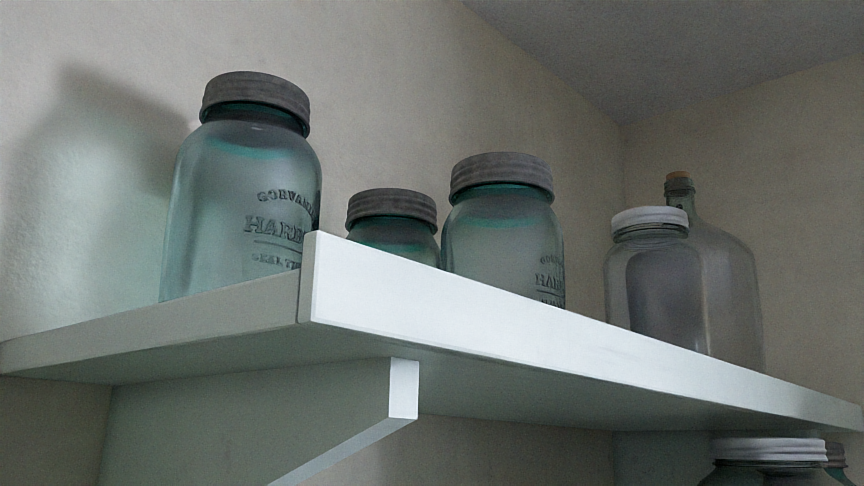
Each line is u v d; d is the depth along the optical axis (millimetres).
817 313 906
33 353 371
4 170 430
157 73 523
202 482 364
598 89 1055
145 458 407
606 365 369
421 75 772
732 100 1051
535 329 323
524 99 937
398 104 732
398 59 746
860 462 838
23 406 415
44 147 451
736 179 1018
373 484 613
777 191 976
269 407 341
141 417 421
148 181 502
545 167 482
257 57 599
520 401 506
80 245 457
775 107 1005
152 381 421
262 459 335
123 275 476
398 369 297
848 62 954
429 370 339
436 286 274
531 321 322
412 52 767
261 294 244
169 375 386
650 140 1126
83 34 484
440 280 277
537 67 981
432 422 685
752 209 993
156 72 522
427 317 267
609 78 1024
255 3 608
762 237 975
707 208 1037
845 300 888
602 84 1041
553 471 832
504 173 465
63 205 453
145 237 492
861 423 829
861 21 880
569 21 893
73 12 482
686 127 1090
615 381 375
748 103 1033
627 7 863
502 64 909
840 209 917
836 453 650
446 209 763
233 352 293
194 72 548
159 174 509
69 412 434
